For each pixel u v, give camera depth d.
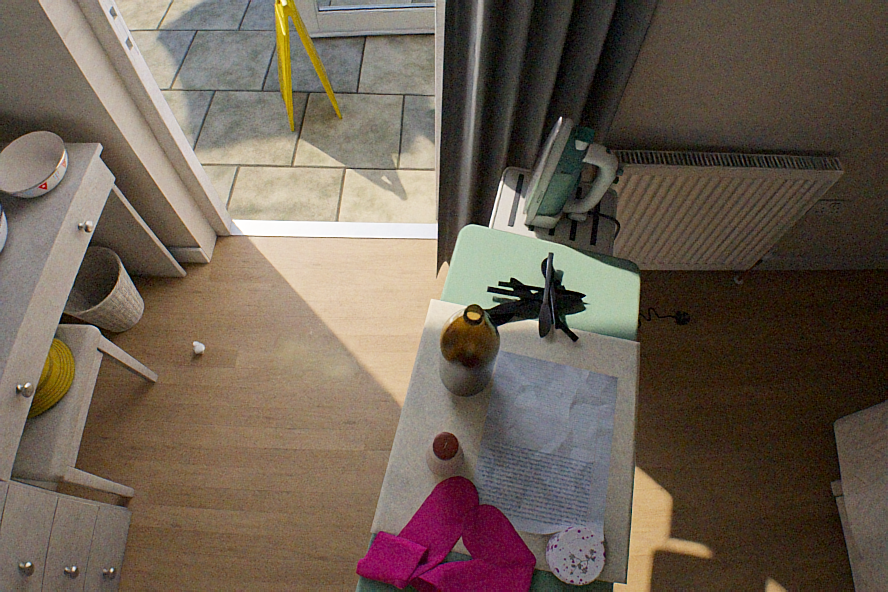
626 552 0.786
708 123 1.410
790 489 1.647
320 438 1.679
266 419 1.700
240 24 2.808
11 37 1.116
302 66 2.636
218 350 1.818
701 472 1.675
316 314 1.915
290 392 1.755
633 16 0.980
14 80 1.226
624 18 1.016
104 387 1.712
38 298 1.149
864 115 1.380
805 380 1.863
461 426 0.884
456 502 0.816
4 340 1.048
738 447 1.723
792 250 2.013
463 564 0.758
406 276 2.020
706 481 1.659
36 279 1.134
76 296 1.736
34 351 1.128
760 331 1.967
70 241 1.271
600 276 1.059
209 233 2.000
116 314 1.711
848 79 1.271
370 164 2.313
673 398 1.812
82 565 1.225
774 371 1.880
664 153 1.455
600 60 1.158
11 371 1.049
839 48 1.190
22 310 1.090
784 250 2.011
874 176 1.615
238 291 1.947
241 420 1.692
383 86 2.587
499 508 0.815
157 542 1.465
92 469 1.561
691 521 1.589
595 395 0.925
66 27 1.145
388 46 2.754
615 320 1.007
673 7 1.108
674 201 1.571
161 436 1.641
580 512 0.817
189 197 1.829
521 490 0.832
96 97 1.290
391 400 1.761
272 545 1.493
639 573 1.501
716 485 1.652
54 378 1.261
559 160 0.997
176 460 1.604
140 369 1.639
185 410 1.695
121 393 1.706
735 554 1.534
